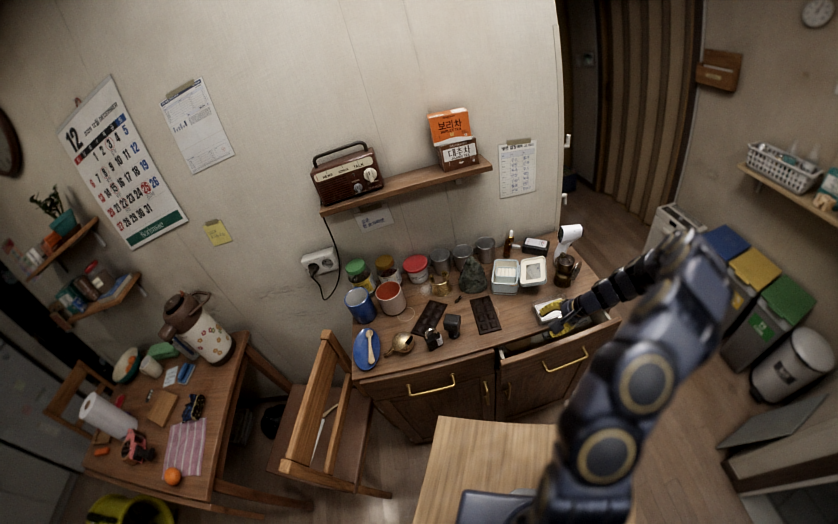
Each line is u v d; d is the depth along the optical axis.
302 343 1.199
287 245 0.875
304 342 1.195
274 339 1.161
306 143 0.689
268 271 0.927
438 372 0.717
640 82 1.482
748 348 0.782
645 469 0.785
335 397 1.048
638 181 1.879
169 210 0.711
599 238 1.966
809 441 0.284
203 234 0.794
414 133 0.717
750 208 0.874
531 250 0.904
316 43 0.537
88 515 0.540
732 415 0.738
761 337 0.705
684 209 1.401
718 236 1.014
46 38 0.276
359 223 0.863
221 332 0.928
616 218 2.088
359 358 0.752
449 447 0.517
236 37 0.483
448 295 0.870
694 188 1.266
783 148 0.598
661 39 1.116
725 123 0.887
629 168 1.962
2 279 0.865
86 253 0.721
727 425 0.721
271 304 1.026
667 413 0.921
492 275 0.824
